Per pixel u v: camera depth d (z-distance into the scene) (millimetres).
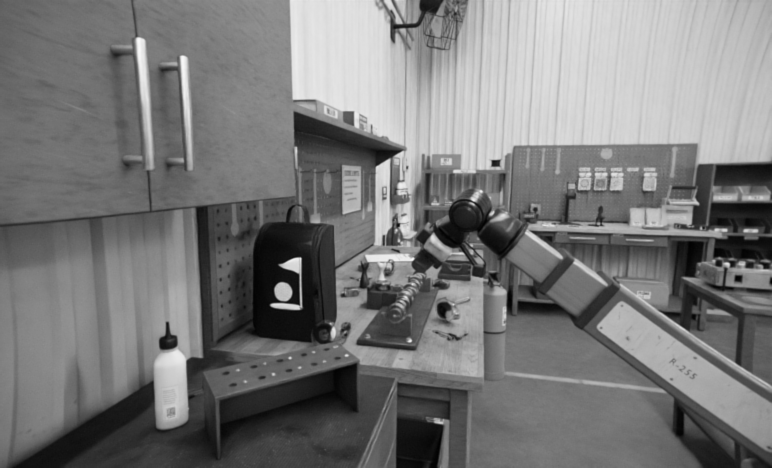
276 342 1222
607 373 3052
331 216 2038
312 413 864
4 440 756
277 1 895
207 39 678
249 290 1342
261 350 1167
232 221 1236
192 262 1131
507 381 2908
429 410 1142
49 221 449
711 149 4262
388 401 924
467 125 4706
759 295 1991
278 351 1161
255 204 1356
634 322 758
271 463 717
